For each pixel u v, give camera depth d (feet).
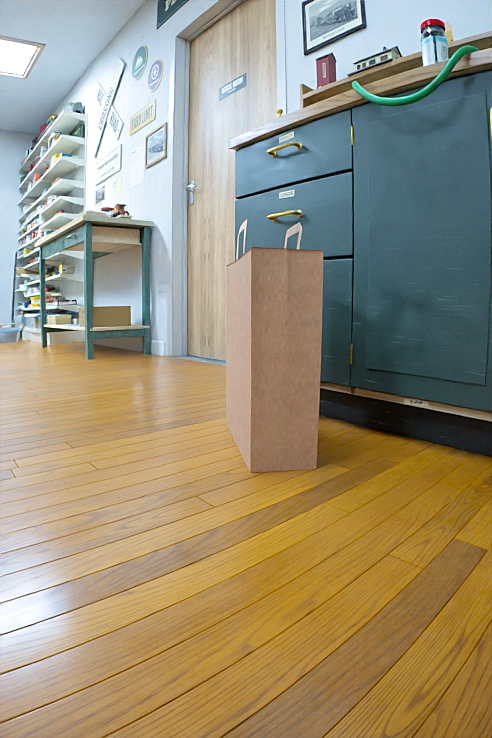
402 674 1.157
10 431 3.699
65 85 13.369
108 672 1.184
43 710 1.009
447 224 2.927
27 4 8.654
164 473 2.851
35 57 11.146
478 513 2.169
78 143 12.887
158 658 1.260
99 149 11.849
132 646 1.306
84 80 12.649
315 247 3.964
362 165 3.445
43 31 9.983
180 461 3.083
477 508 2.229
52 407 4.663
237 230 4.801
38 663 1.183
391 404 3.741
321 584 1.658
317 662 1.242
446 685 1.086
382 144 3.253
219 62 7.816
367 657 1.246
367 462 3.047
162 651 1.293
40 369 7.610
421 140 2.979
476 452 3.139
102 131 11.489
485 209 2.680
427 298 3.136
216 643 1.338
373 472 2.848
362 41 4.975
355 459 3.109
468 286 2.863
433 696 1.054
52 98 14.220
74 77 12.892
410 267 3.219
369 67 4.422
